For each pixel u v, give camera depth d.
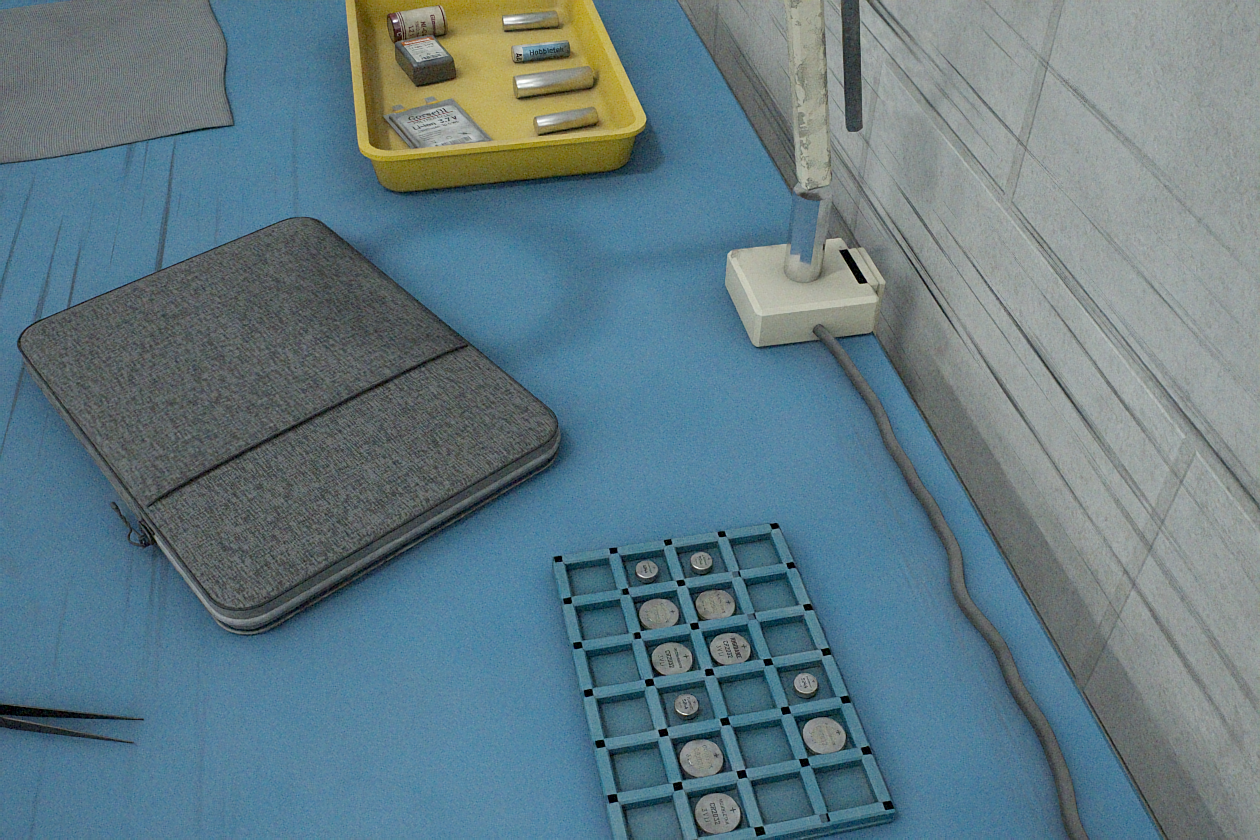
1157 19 0.531
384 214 0.854
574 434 0.688
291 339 0.706
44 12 1.100
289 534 0.599
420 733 0.542
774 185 0.890
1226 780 0.554
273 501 0.614
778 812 0.511
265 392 0.671
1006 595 0.605
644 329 0.761
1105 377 0.612
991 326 0.729
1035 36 0.634
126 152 0.915
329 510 0.611
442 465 0.637
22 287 0.786
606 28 1.085
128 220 0.845
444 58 0.985
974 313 0.749
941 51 0.744
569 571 0.608
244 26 1.081
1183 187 0.530
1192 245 0.530
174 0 1.120
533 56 1.018
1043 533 0.699
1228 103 0.493
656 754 0.531
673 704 0.550
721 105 0.980
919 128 0.791
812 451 0.681
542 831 0.507
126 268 0.802
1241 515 0.521
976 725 0.548
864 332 0.756
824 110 0.671
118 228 0.838
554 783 0.524
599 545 0.627
